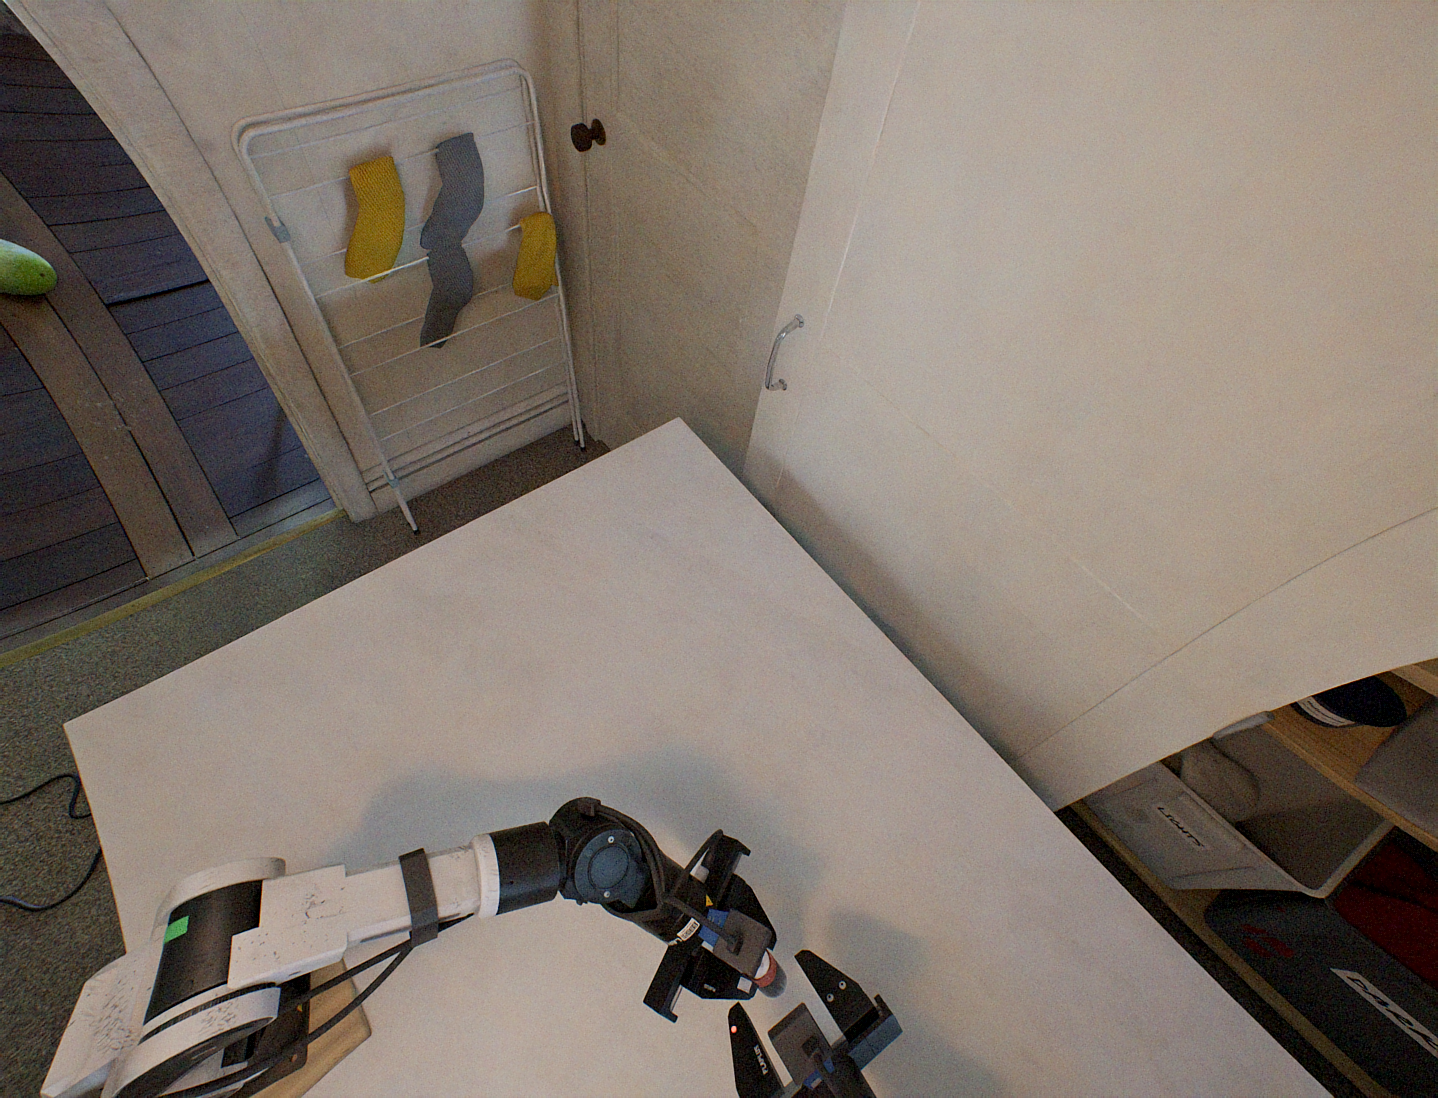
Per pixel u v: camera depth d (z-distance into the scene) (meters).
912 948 0.900
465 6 1.353
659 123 1.336
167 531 2.023
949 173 0.795
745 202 1.248
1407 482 0.624
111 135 2.920
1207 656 0.821
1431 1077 1.453
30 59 3.070
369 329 1.686
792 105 1.054
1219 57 0.589
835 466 1.204
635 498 1.234
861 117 0.847
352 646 1.053
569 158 1.602
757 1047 0.651
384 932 0.522
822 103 1.011
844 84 0.844
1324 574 0.691
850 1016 0.634
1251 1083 0.877
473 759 0.980
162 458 2.151
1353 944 1.381
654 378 1.829
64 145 2.850
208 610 1.907
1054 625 0.980
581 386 2.221
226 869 0.507
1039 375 0.823
